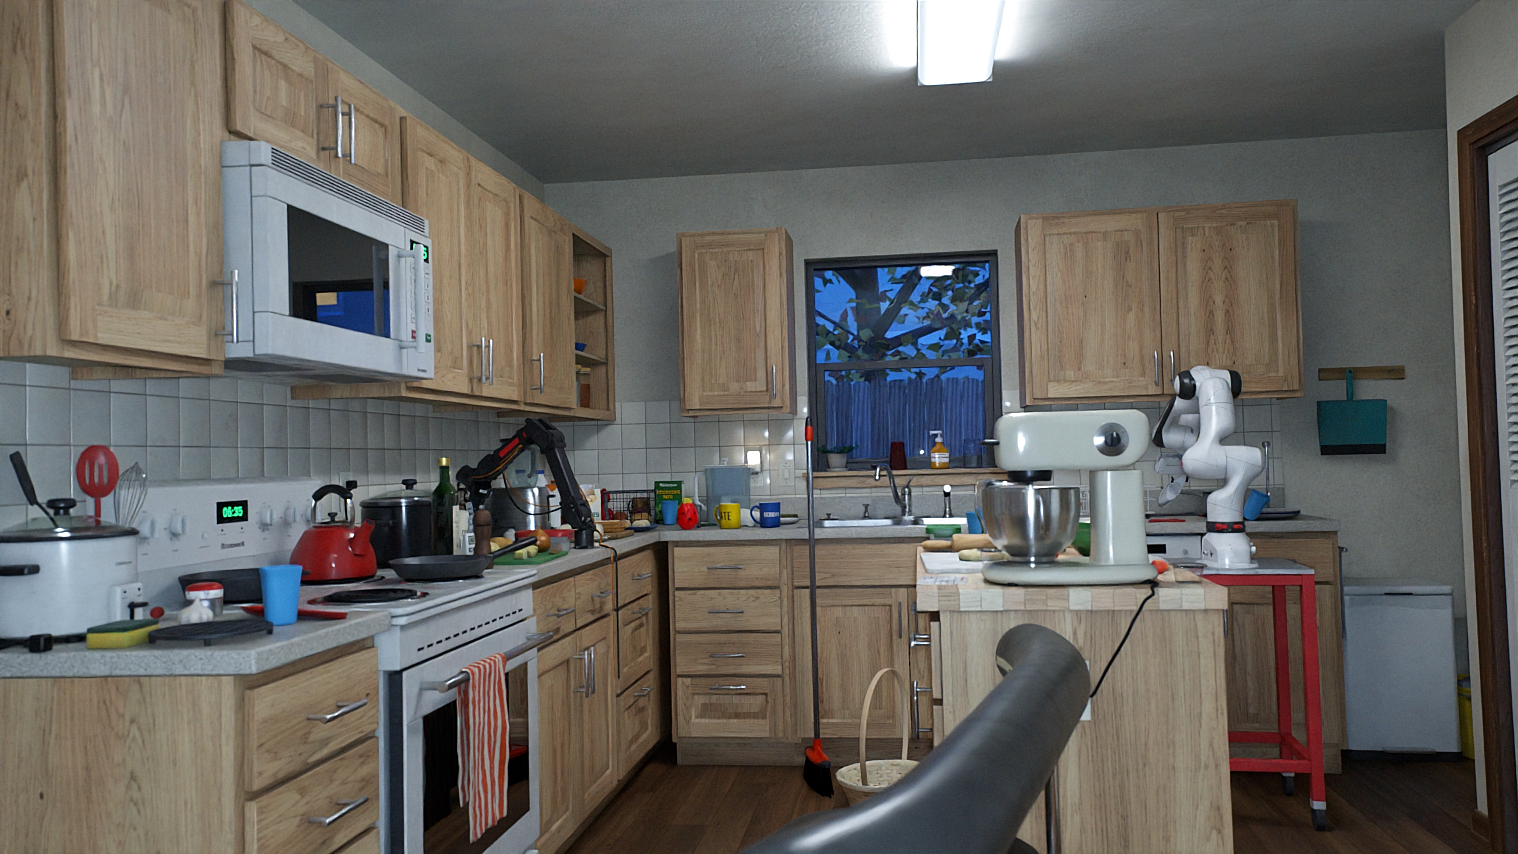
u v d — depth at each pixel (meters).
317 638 1.927
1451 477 4.680
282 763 1.844
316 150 2.584
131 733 1.771
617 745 3.857
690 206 5.105
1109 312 4.549
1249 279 4.485
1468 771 4.222
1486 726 3.414
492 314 3.617
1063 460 2.349
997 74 3.859
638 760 4.086
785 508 4.998
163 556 2.396
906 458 5.050
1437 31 3.606
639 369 5.117
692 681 4.426
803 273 5.034
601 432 5.133
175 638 1.798
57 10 1.844
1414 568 4.689
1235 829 3.618
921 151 4.800
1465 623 4.661
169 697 1.765
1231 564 3.712
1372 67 3.922
